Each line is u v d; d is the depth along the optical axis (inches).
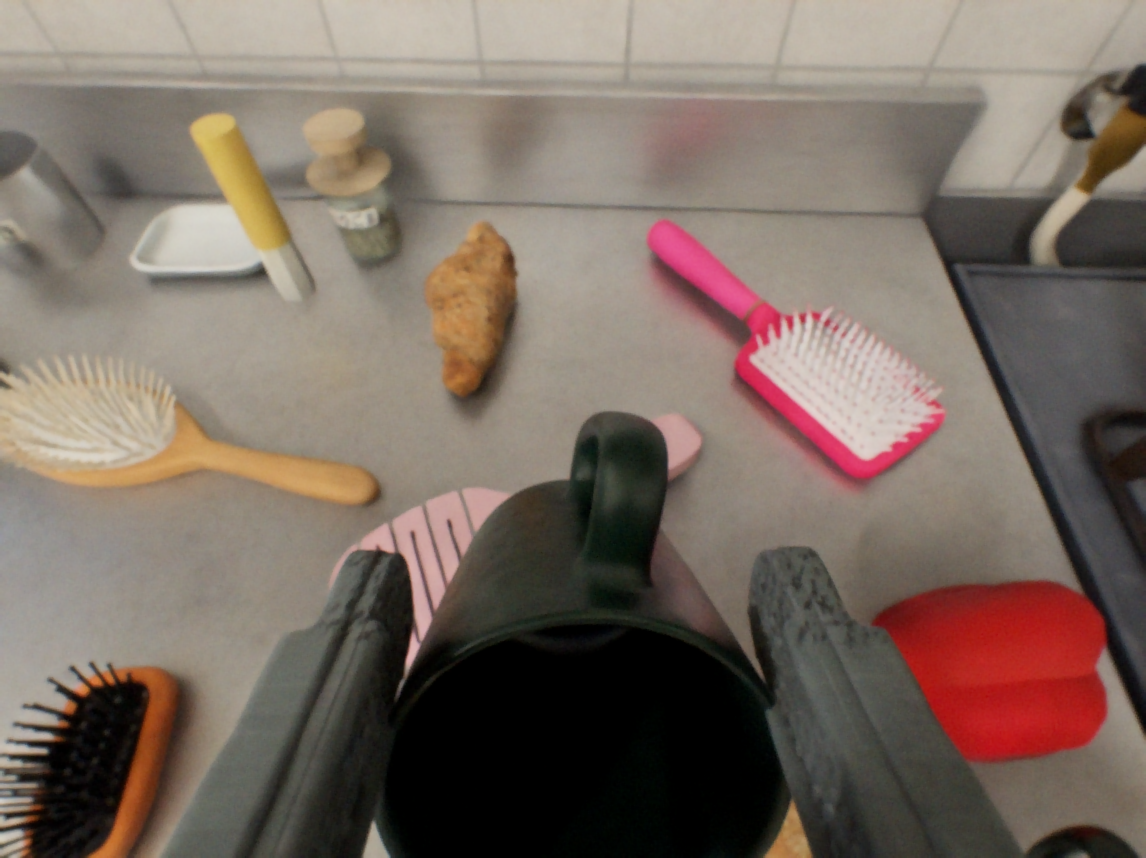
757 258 18.64
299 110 17.99
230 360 16.51
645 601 4.61
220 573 13.06
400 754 5.08
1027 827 10.32
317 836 3.34
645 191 19.56
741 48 16.48
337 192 16.29
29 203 17.10
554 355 16.49
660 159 18.60
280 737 3.42
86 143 19.33
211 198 20.69
